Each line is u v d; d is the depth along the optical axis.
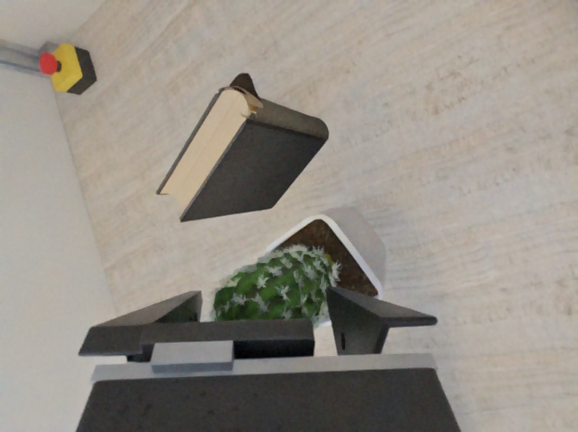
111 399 0.093
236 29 0.548
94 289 0.742
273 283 0.197
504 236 0.399
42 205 0.706
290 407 0.092
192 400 0.093
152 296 0.703
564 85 0.361
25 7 0.647
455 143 0.415
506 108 0.387
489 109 0.395
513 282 0.399
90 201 0.774
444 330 0.440
